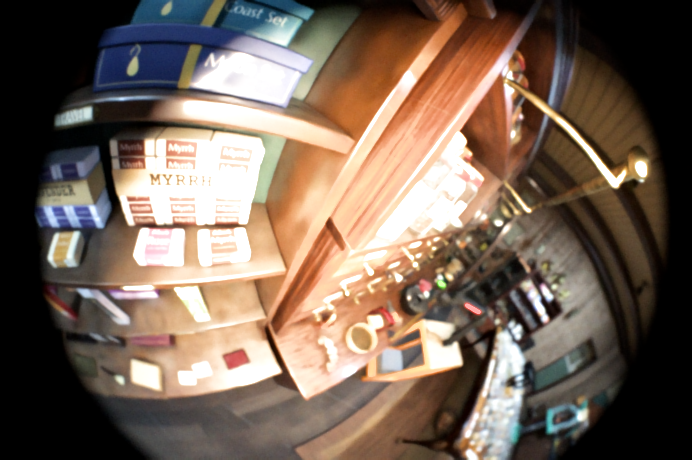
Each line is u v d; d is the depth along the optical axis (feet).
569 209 4.749
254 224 1.094
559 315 4.738
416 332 6.867
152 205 0.541
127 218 0.446
